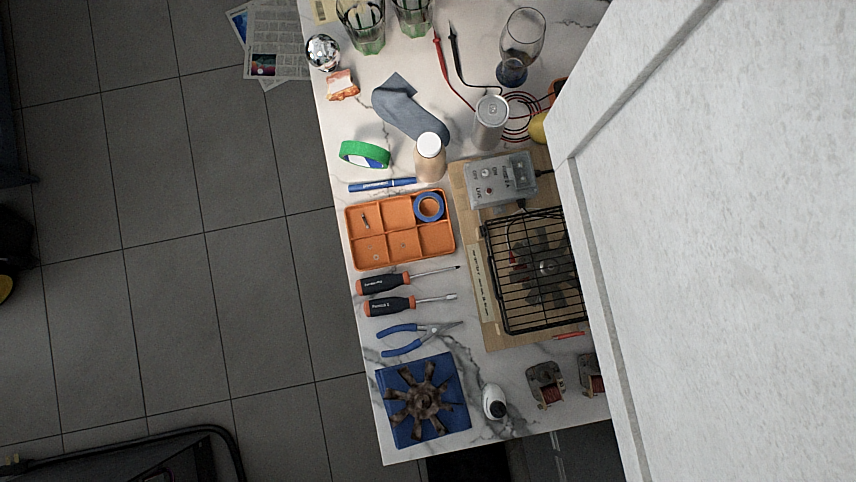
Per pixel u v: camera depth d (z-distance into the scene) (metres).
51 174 2.048
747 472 0.326
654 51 0.316
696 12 0.270
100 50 2.098
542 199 1.055
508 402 1.038
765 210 0.259
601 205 0.490
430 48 1.116
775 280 0.262
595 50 0.405
